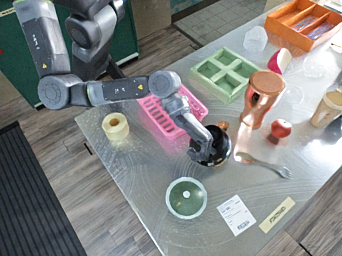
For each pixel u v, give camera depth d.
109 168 0.730
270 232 0.617
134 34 2.031
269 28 1.094
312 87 0.896
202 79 0.884
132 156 0.752
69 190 1.579
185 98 0.568
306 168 0.714
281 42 1.051
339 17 1.065
